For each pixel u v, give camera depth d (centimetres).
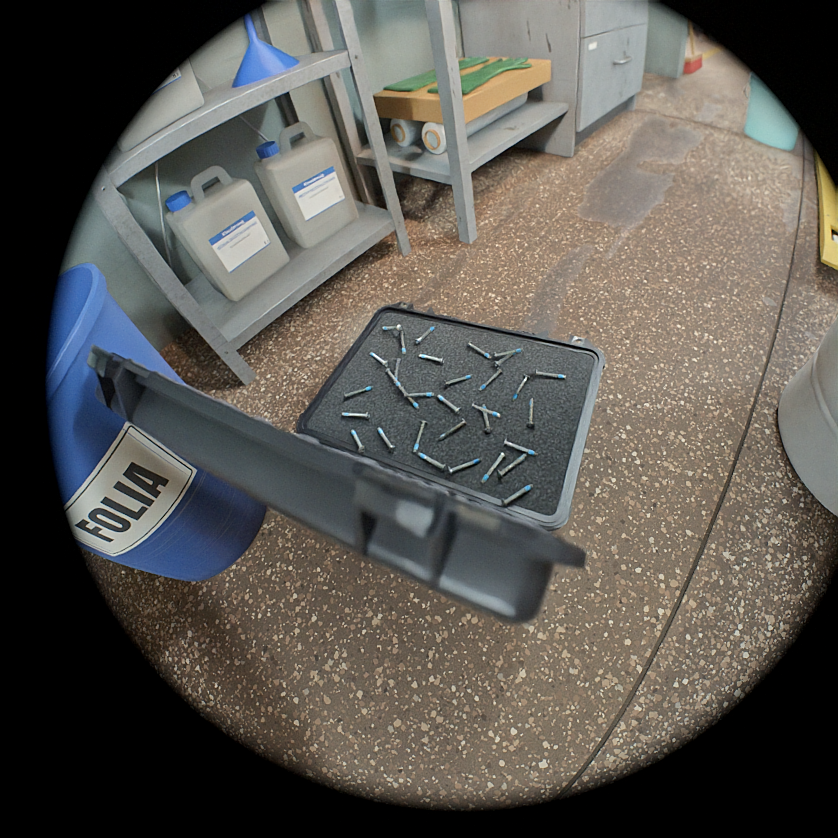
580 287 91.2
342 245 94.6
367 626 52.7
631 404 69.8
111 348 35.8
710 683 42.0
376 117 80.3
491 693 45.8
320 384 82.7
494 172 135.5
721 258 92.1
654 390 71.0
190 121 52.8
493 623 51.2
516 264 99.8
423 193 131.8
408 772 40.6
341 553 59.8
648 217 106.7
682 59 195.5
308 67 63.6
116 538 39.3
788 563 49.0
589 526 57.7
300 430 60.4
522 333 66.9
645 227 103.7
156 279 60.1
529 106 123.7
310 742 43.4
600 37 110.3
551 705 44.0
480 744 42.2
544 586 17.4
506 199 121.8
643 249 97.6
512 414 57.8
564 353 63.8
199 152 84.1
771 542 51.5
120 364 25.5
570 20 101.4
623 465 62.9
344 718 45.4
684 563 52.2
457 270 101.5
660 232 101.5
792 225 98.5
